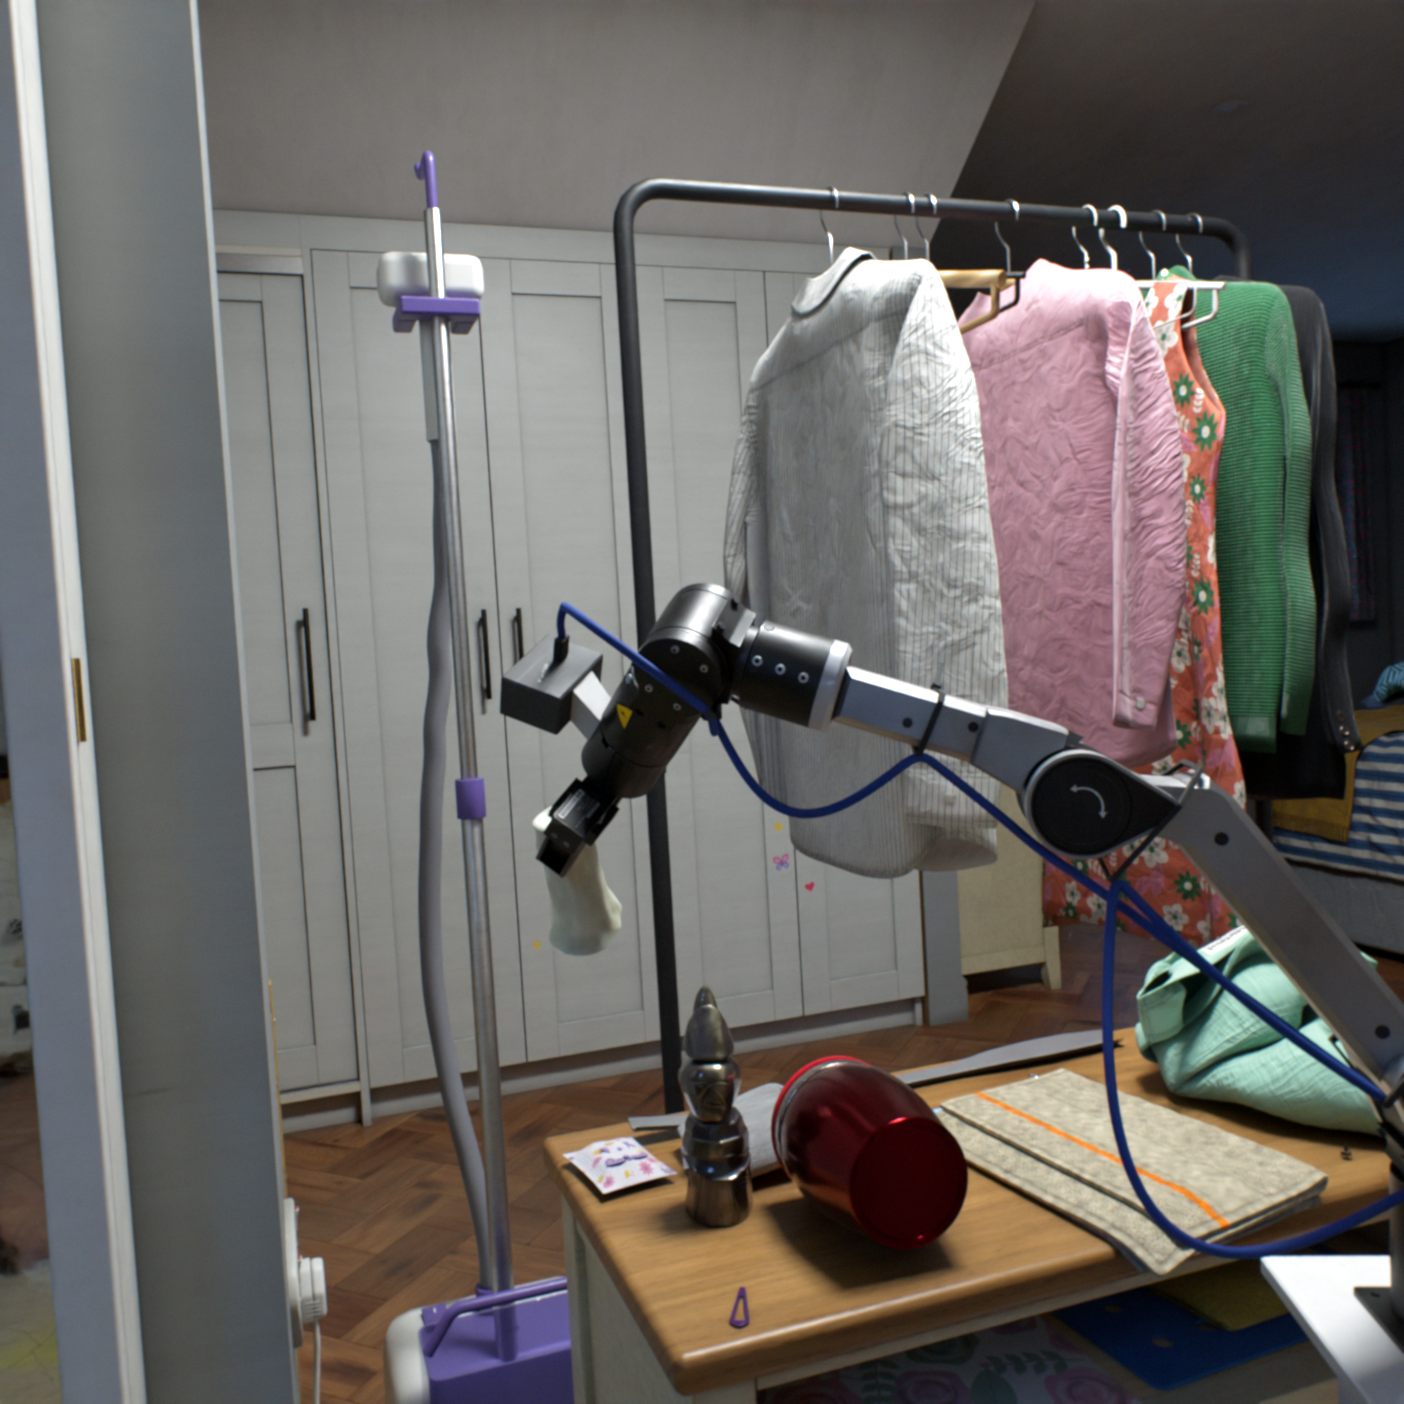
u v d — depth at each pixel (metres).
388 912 2.666
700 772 2.904
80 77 0.925
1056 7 2.627
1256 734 1.568
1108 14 2.670
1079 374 1.465
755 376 1.718
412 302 1.345
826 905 3.022
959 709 0.728
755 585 1.766
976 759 0.723
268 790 2.597
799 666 0.740
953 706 0.730
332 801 2.633
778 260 2.930
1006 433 1.608
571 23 2.389
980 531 1.289
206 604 0.964
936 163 2.861
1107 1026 0.653
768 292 2.920
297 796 2.617
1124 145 3.412
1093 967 3.567
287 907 2.616
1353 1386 0.670
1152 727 1.390
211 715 0.967
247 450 2.565
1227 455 1.579
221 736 0.970
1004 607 1.637
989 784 1.295
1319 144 3.488
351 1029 2.658
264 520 2.580
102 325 0.935
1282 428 1.521
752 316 2.908
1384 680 5.794
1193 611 1.561
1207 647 1.536
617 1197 1.005
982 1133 1.053
